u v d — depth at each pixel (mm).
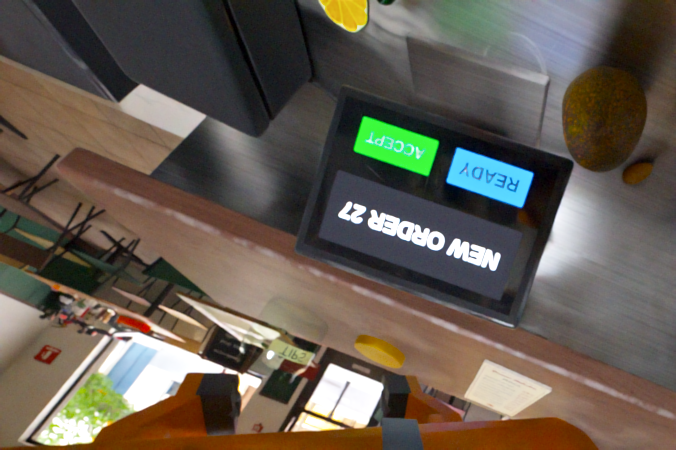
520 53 332
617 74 282
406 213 352
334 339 623
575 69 329
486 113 382
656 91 324
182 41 300
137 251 4149
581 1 286
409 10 331
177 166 465
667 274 518
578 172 421
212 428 123
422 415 148
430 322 420
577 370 428
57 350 4400
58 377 4320
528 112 367
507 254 348
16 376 4245
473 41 336
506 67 339
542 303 505
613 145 295
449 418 140
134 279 3590
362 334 546
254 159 489
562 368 426
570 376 428
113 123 2106
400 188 351
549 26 307
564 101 314
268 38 340
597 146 297
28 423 4132
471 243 349
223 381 124
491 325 425
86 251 4548
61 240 2897
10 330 4144
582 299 520
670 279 525
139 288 4790
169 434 100
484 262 350
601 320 515
